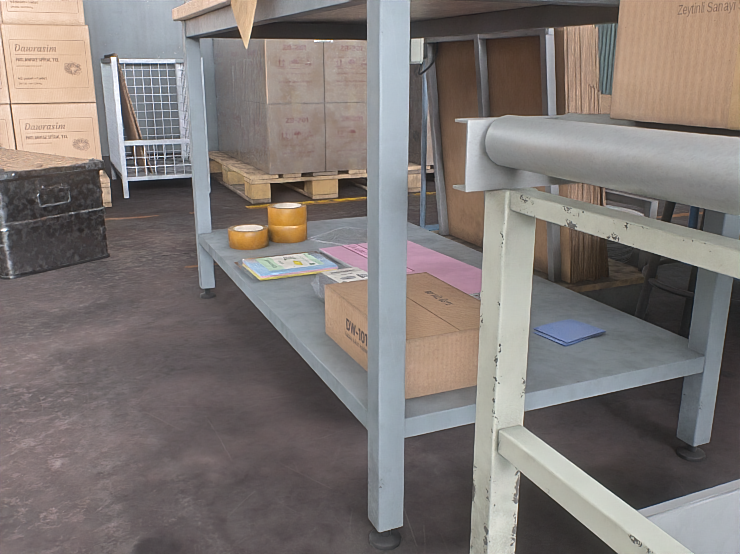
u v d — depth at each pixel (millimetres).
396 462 1001
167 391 1539
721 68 524
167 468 1243
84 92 3517
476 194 2219
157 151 4557
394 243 913
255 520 1100
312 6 1040
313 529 1078
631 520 635
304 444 1322
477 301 1197
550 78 1742
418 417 999
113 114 3970
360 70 3718
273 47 3510
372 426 995
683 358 1196
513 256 747
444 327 1076
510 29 1608
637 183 527
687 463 1257
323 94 3670
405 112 873
